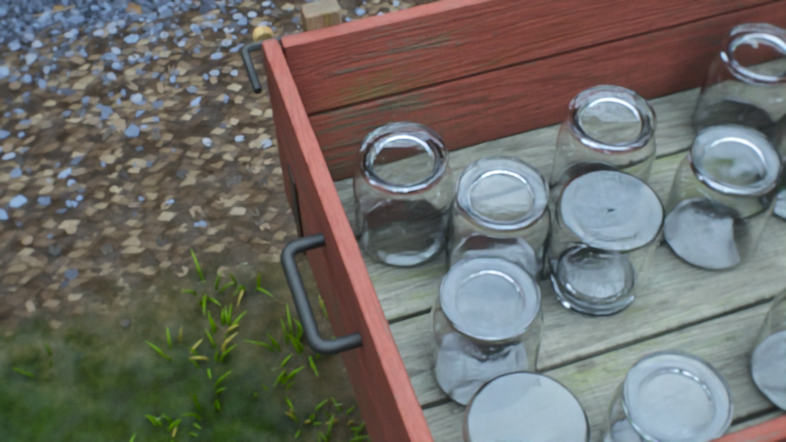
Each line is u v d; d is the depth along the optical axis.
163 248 1.696
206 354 1.566
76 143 1.852
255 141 1.846
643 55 1.266
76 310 1.621
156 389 1.529
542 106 1.278
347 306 0.944
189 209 1.747
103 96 1.928
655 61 1.283
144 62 1.986
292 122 0.999
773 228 1.205
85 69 1.976
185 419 1.497
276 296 1.631
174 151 1.834
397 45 1.118
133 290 1.643
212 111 1.897
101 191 1.778
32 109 1.909
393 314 1.136
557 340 1.112
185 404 1.513
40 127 1.879
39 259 1.686
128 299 1.632
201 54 1.997
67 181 1.794
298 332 1.568
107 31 2.046
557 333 1.118
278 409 1.505
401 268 1.176
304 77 1.109
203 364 1.555
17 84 1.948
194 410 1.506
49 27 2.052
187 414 1.460
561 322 1.127
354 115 1.180
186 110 1.900
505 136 1.305
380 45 1.110
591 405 1.062
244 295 1.633
